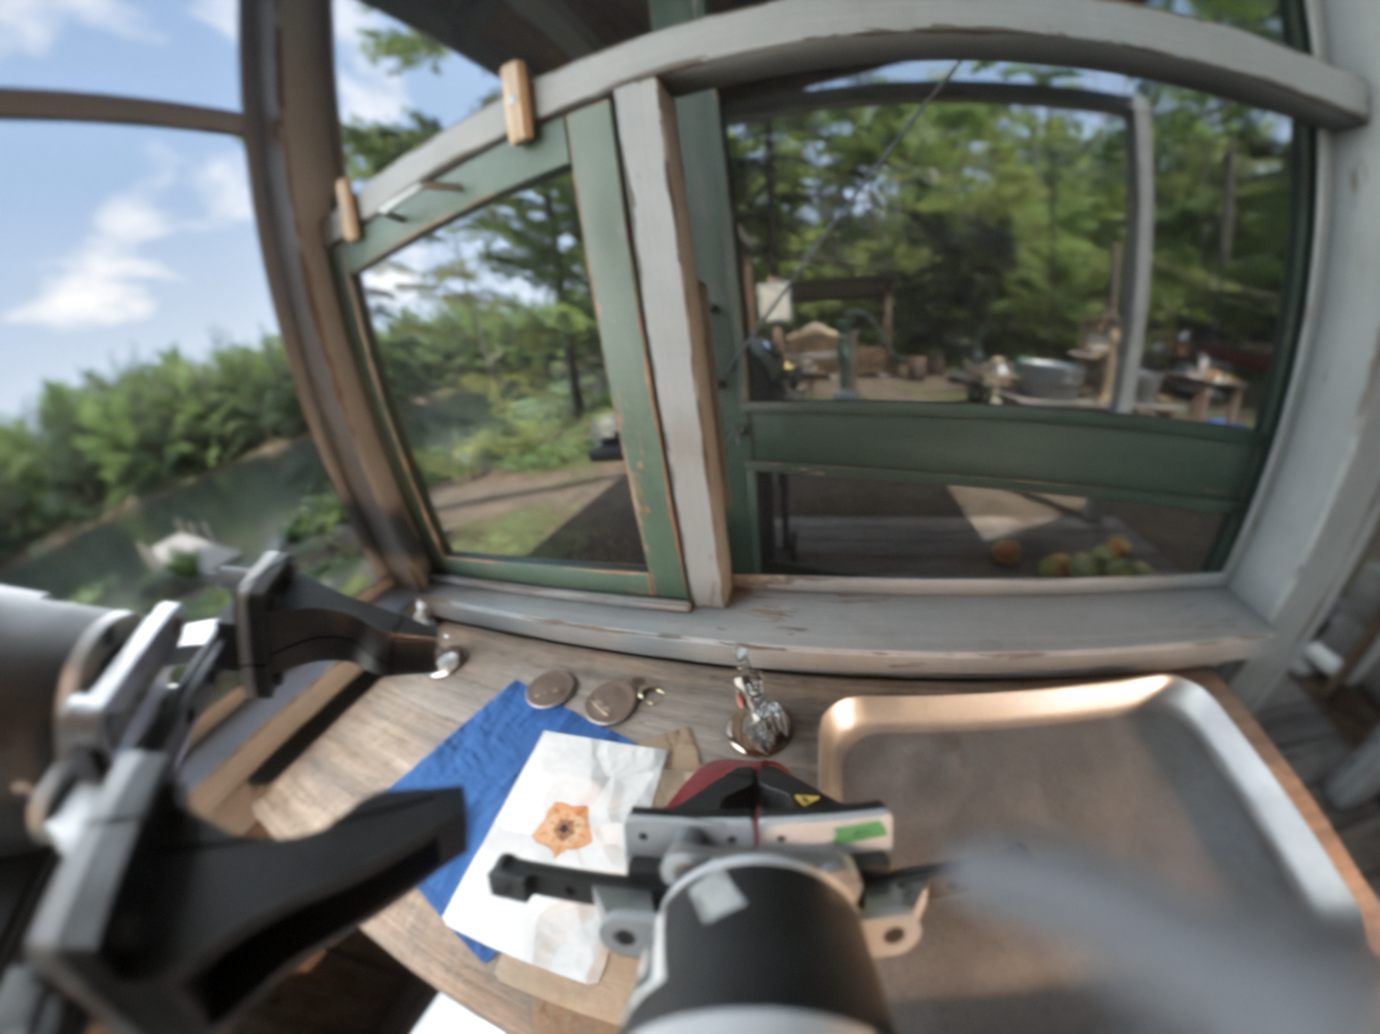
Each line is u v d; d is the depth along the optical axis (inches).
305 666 15.17
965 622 14.43
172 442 1515.46
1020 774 9.77
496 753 13.04
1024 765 10.00
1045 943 5.40
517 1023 5.25
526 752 13.11
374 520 20.06
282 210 12.26
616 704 14.90
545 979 6.29
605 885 3.71
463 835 2.93
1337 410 6.15
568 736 13.66
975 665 13.03
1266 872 3.80
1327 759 15.37
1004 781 9.74
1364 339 4.62
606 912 3.25
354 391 17.27
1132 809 7.40
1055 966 4.83
